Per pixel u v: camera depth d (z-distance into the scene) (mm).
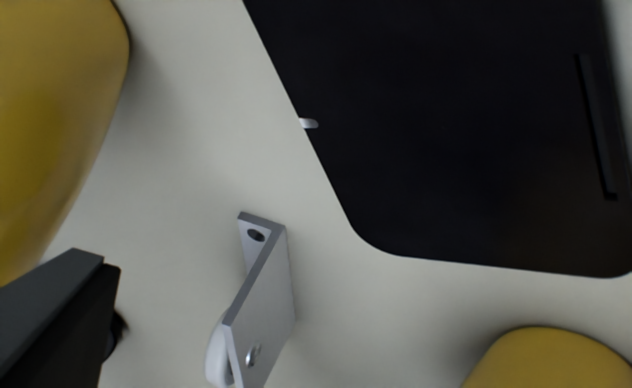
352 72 275
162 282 467
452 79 261
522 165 275
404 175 301
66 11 297
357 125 292
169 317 495
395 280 378
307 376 480
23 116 273
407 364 427
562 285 336
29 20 286
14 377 73
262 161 354
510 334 364
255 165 358
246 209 384
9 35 279
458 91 263
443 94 267
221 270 432
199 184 384
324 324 431
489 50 247
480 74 255
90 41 301
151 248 444
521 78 250
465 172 288
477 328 380
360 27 260
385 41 260
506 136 269
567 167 268
